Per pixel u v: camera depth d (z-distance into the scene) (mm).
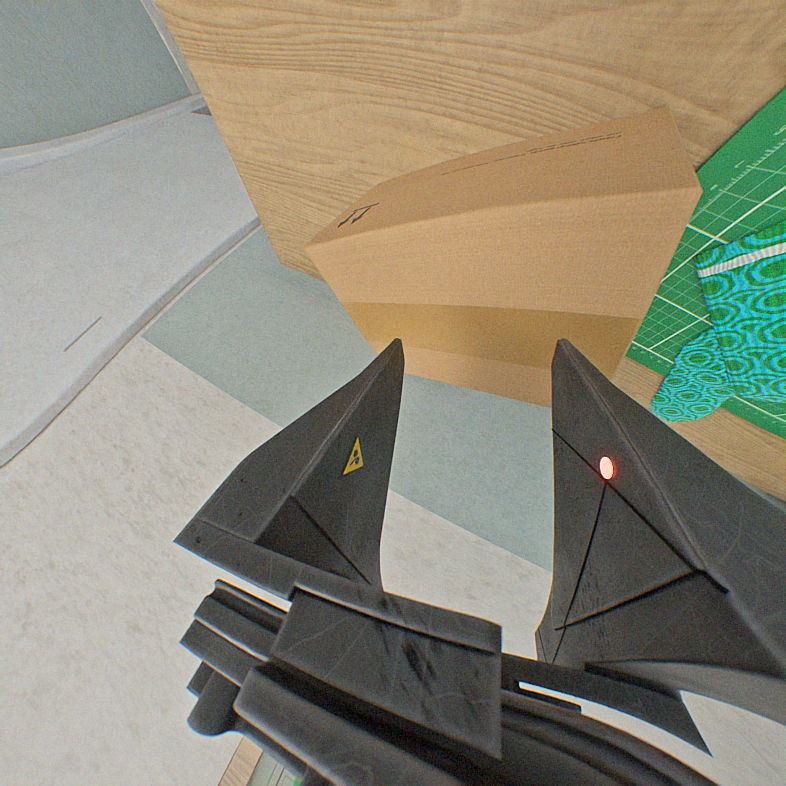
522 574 241
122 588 213
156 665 191
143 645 196
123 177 545
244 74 161
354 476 67
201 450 277
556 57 98
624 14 83
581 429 60
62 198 500
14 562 215
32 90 566
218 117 202
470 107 131
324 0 113
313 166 213
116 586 213
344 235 137
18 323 341
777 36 78
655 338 192
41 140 595
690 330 170
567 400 70
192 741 173
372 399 74
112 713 177
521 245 93
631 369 236
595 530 51
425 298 148
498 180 102
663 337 188
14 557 217
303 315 364
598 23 86
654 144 74
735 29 79
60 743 172
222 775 167
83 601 206
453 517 262
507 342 144
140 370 316
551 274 97
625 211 66
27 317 346
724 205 108
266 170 238
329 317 364
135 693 182
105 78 635
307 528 50
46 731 174
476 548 251
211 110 198
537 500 273
